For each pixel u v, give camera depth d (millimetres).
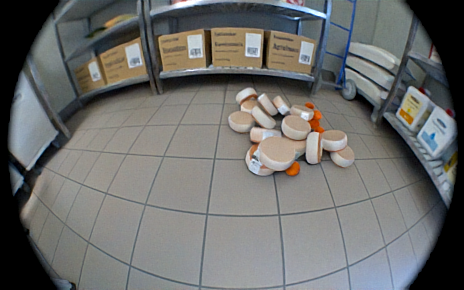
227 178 446
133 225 311
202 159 501
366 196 358
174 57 786
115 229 288
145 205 363
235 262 268
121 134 609
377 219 284
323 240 286
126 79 886
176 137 585
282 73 814
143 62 803
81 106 926
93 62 696
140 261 240
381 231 249
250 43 730
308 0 690
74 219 261
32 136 265
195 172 461
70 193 328
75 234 224
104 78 847
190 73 835
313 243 285
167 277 224
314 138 424
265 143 417
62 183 350
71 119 831
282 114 660
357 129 658
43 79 406
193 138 580
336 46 952
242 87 970
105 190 377
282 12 715
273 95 887
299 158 503
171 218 344
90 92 846
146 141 568
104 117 760
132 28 770
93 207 319
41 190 276
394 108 652
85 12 456
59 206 268
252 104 686
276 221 344
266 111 650
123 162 478
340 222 314
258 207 376
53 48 391
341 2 600
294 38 676
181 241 300
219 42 731
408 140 386
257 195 403
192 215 356
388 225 253
